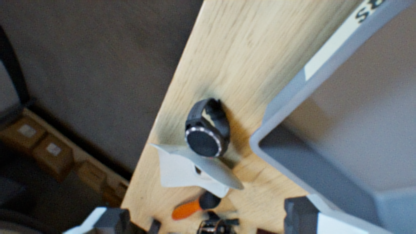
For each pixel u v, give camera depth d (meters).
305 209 0.084
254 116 0.271
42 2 1.421
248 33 0.213
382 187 0.263
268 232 0.422
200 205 0.398
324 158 0.261
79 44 1.541
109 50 1.480
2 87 1.953
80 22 1.416
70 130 2.373
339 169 0.265
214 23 0.218
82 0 1.305
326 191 0.237
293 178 0.230
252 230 0.446
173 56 1.335
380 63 0.183
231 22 0.212
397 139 0.219
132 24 1.297
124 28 1.333
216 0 0.205
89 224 0.081
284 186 0.330
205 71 0.256
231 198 0.400
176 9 1.152
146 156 0.412
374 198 0.272
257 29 0.208
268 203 0.370
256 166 0.325
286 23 0.196
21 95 2.156
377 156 0.239
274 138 0.239
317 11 0.180
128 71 1.537
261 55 0.222
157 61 1.399
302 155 0.246
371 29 0.127
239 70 0.240
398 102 0.197
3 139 2.085
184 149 0.280
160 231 0.636
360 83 0.199
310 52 0.203
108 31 1.386
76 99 1.968
